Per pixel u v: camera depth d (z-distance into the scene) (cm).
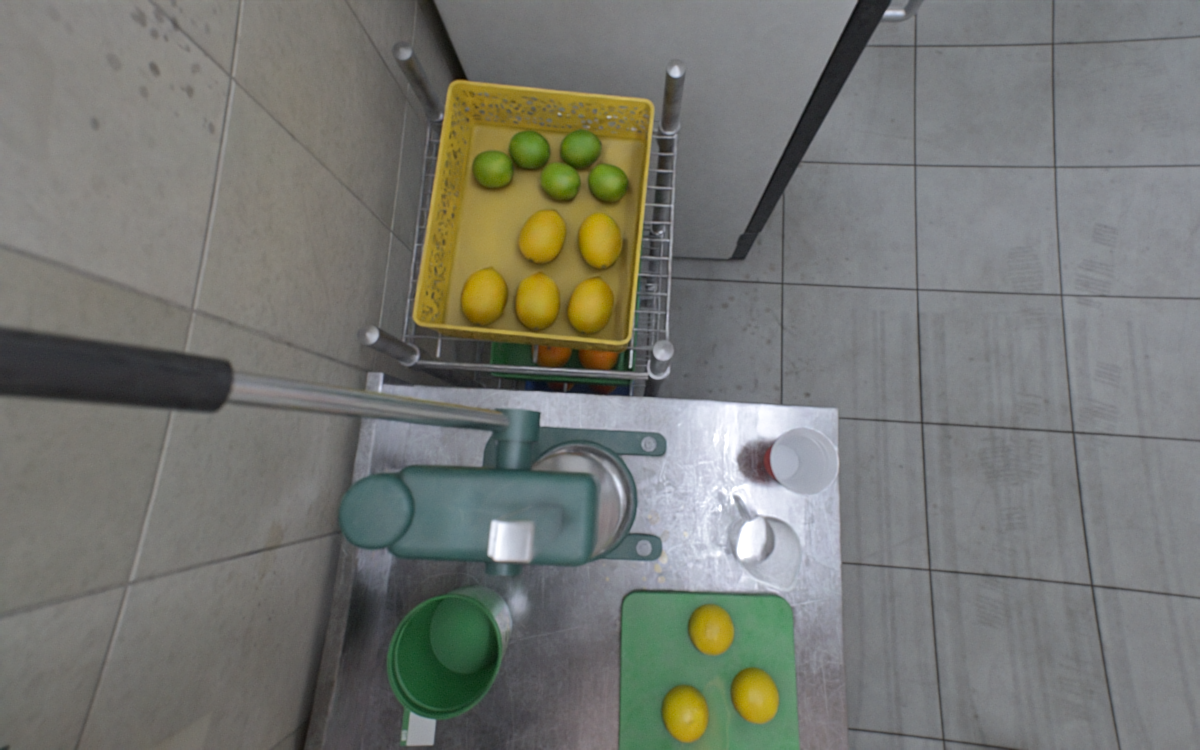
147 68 41.7
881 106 181.0
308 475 62.1
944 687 152.1
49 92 35.9
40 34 35.6
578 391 145.1
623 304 76.5
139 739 44.9
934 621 154.8
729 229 147.0
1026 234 173.5
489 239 78.2
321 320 62.8
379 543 35.9
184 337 45.0
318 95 60.9
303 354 59.8
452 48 100.4
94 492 39.2
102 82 38.7
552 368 75.4
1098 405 164.7
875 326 168.8
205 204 46.5
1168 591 156.4
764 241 173.5
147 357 22.3
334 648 64.8
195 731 49.9
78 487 38.2
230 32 49.0
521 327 76.0
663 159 88.1
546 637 74.3
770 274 171.7
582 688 73.2
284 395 26.6
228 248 48.9
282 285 56.0
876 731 150.5
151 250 42.0
